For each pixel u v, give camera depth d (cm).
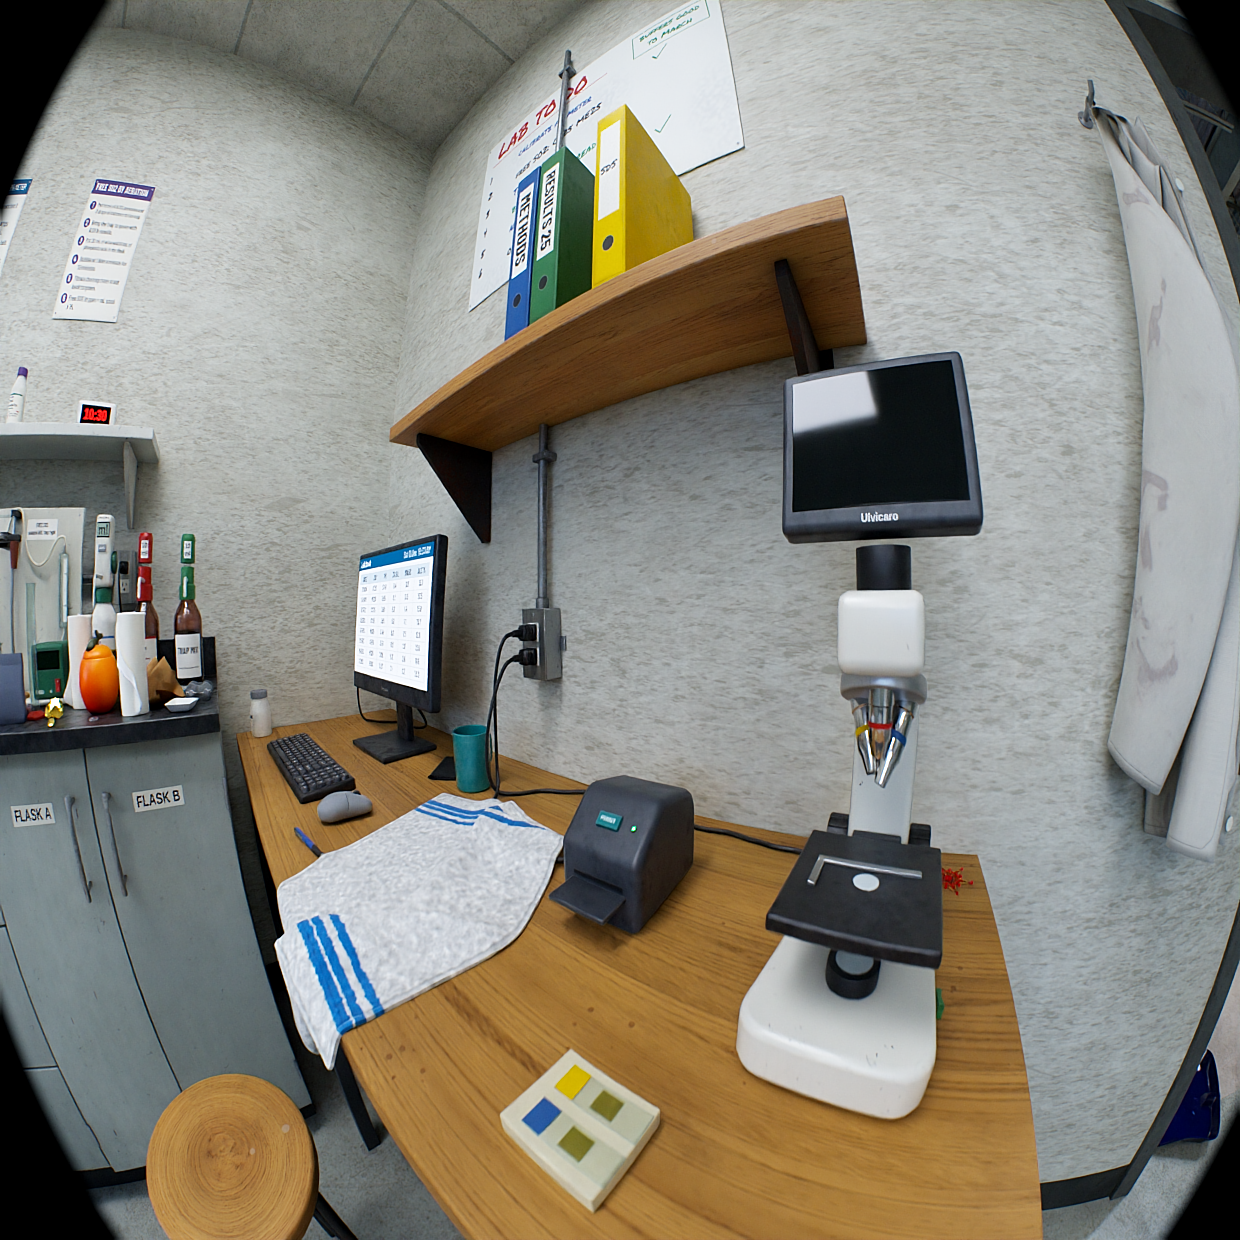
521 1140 19.9
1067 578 39.7
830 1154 18.2
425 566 92.2
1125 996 26.2
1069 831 38.2
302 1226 18.1
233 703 91.6
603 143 52.2
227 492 89.0
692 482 73.6
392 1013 29.0
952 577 50.4
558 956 40.4
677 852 51.6
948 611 50.8
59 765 21.3
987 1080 17.9
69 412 34.9
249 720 96.2
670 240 61.5
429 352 126.9
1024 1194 8.5
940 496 23.8
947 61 38.9
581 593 88.1
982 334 45.0
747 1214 15.6
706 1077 26.5
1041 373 40.0
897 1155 16.2
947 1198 11.7
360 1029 26.0
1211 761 15.9
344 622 128.0
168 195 49.1
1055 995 35.6
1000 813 45.4
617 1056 28.8
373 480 136.6
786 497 31.1
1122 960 28.3
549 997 34.8
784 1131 20.9
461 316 115.7
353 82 91.6
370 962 33.0
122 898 29.7
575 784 87.4
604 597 84.7
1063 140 29.1
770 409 65.2
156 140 36.6
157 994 31.3
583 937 43.7
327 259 109.2
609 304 51.4
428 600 90.5
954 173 43.4
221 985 45.4
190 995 38.2
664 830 48.4
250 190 76.2
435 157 138.3
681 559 75.1
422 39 87.6
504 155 106.2
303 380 108.9
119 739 33.7
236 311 83.1
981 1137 14.1
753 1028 25.7
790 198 60.5
